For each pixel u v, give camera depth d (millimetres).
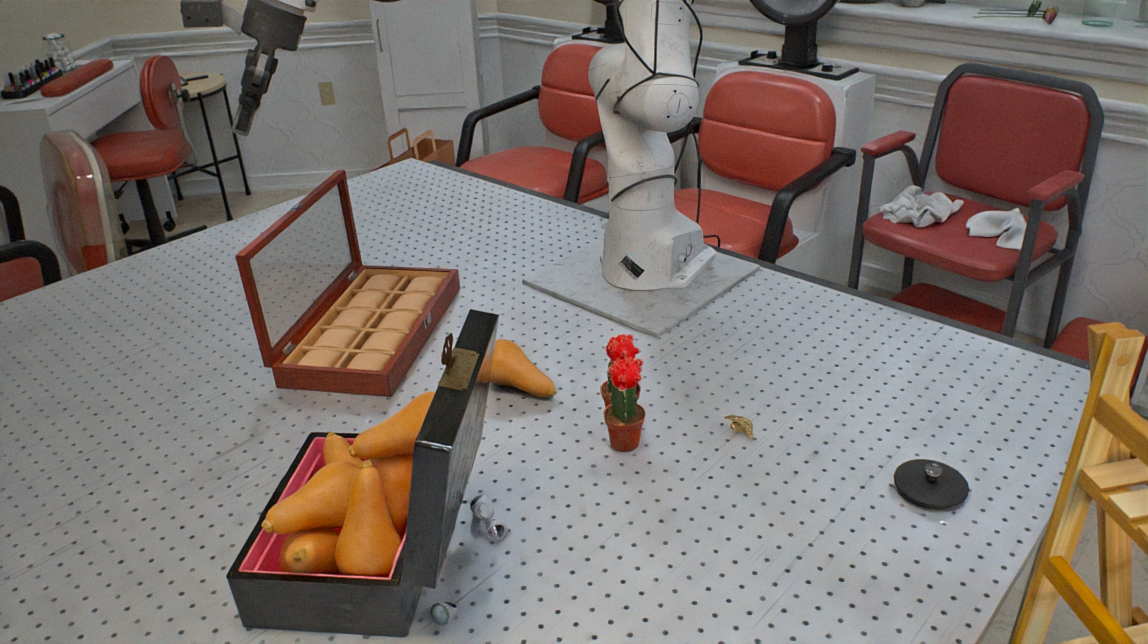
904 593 891
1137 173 2505
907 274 3080
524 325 1412
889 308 1412
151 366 1346
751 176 2978
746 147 2947
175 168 3301
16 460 1146
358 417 1205
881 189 3087
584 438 1143
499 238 1719
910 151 2767
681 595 902
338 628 871
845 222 3080
